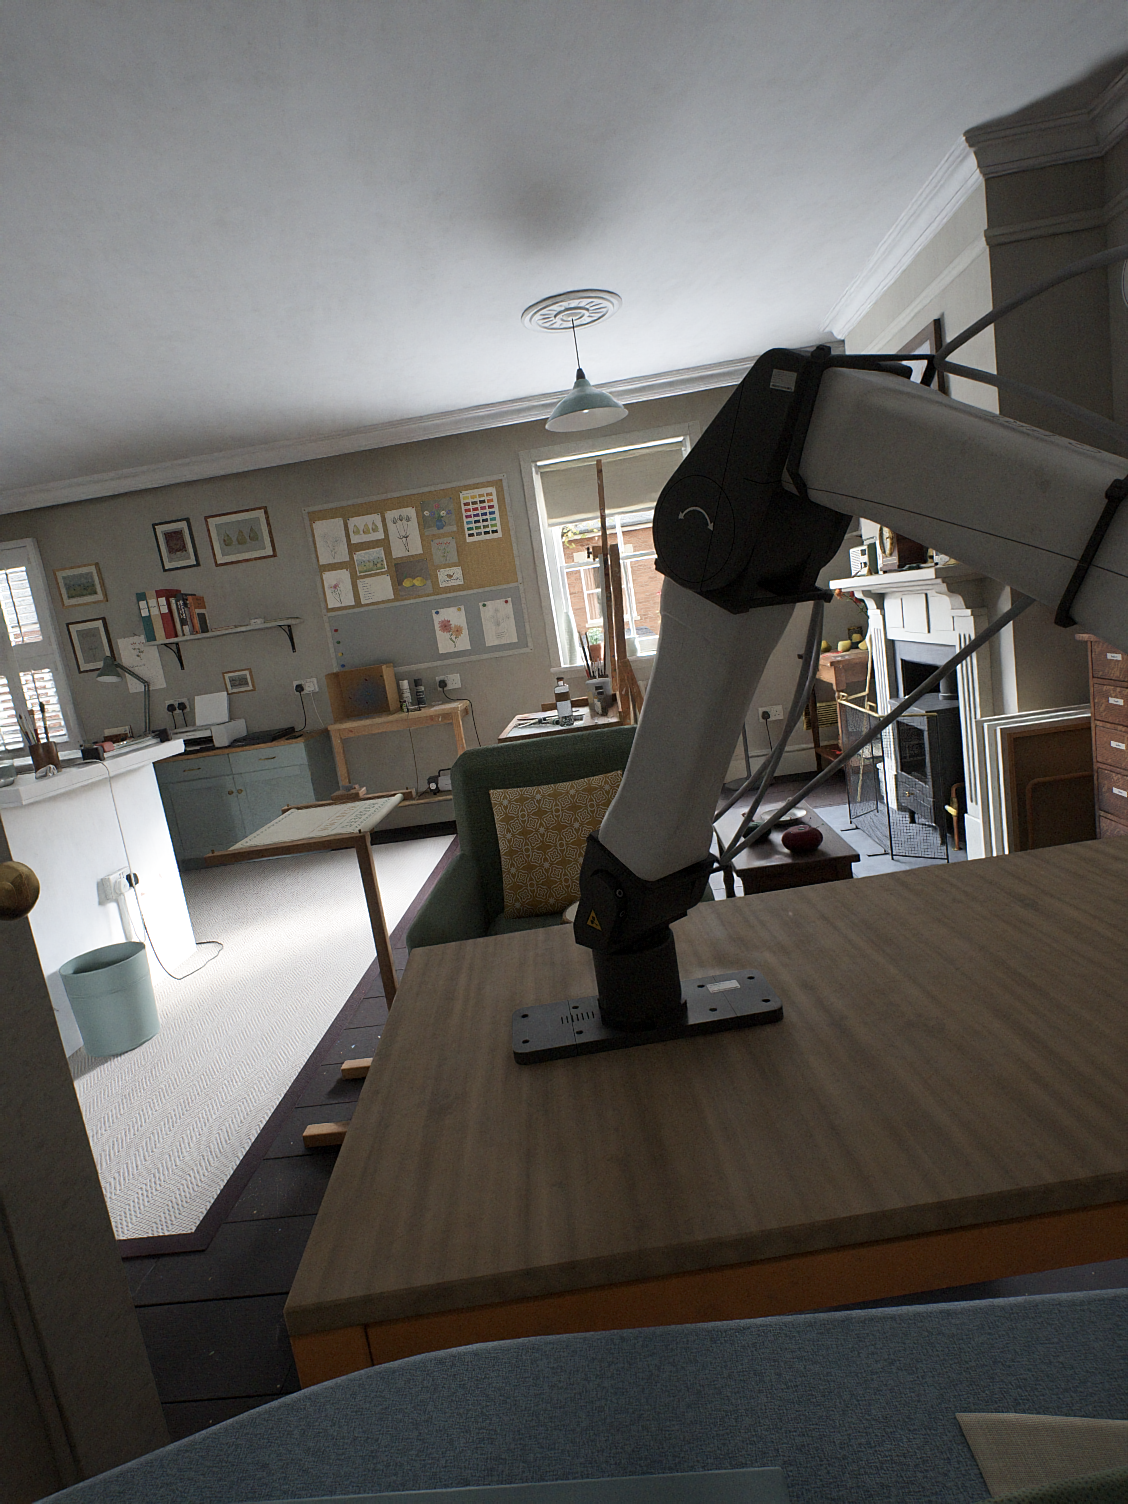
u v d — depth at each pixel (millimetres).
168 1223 1820
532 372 4096
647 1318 412
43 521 5198
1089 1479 259
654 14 1737
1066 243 2546
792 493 426
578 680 5172
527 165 2235
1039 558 320
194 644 5277
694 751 494
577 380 3381
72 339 2881
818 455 375
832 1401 306
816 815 2053
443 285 2916
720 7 1747
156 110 1791
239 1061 2517
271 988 3043
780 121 2214
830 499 381
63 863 2840
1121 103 2319
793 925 758
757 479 388
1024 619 2745
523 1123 522
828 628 5027
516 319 3350
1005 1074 496
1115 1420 283
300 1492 303
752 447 386
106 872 3062
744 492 395
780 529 420
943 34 1954
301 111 1869
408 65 1774
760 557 420
